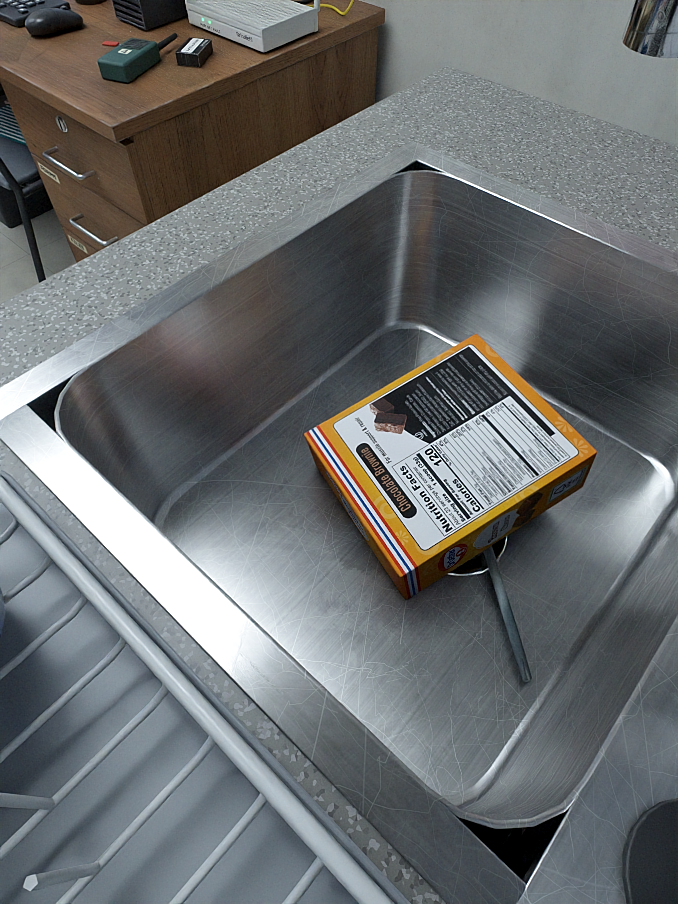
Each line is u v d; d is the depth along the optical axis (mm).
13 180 1366
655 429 543
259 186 533
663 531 489
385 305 642
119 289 448
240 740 167
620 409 557
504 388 491
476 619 467
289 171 548
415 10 1235
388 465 473
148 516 507
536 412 475
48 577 306
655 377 515
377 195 537
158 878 231
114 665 280
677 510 499
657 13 193
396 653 451
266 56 1110
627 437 568
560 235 500
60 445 358
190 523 517
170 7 1185
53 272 1901
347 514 523
